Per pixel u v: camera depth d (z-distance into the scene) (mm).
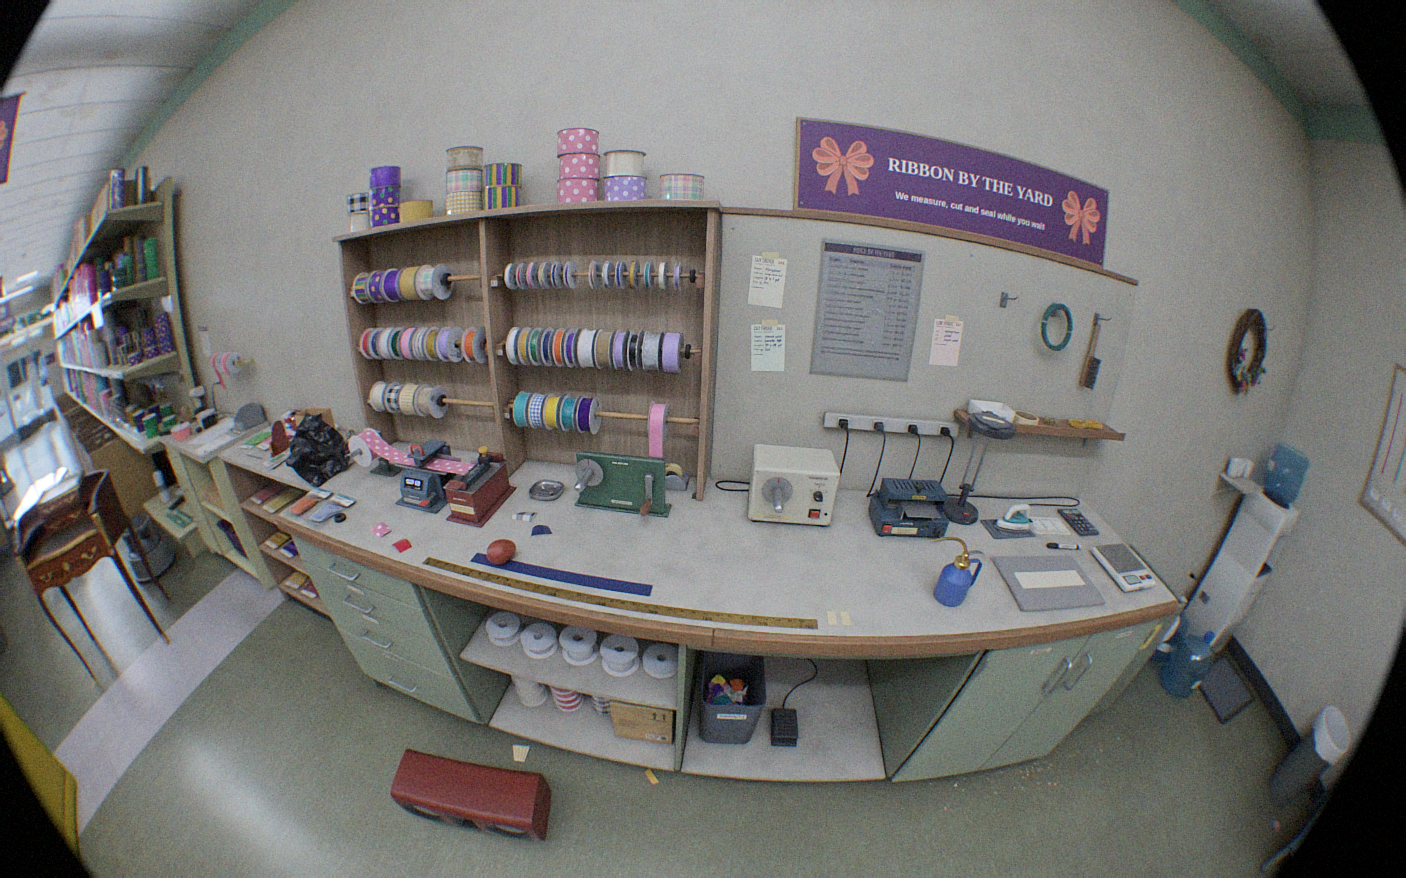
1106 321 983
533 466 1417
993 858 695
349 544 939
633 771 1192
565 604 856
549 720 1273
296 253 1331
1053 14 670
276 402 1643
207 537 1604
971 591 861
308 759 910
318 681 1251
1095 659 746
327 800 795
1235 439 966
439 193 1182
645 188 1027
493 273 1141
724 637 795
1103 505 1210
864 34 856
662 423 1184
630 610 852
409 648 1079
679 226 1124
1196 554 1191
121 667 684
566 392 1349
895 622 802
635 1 903
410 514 1101
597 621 830
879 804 1013
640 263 1175
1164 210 802
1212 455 1025
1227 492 1050
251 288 1432
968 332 1094
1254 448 939
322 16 930
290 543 1521
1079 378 1066
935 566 960
